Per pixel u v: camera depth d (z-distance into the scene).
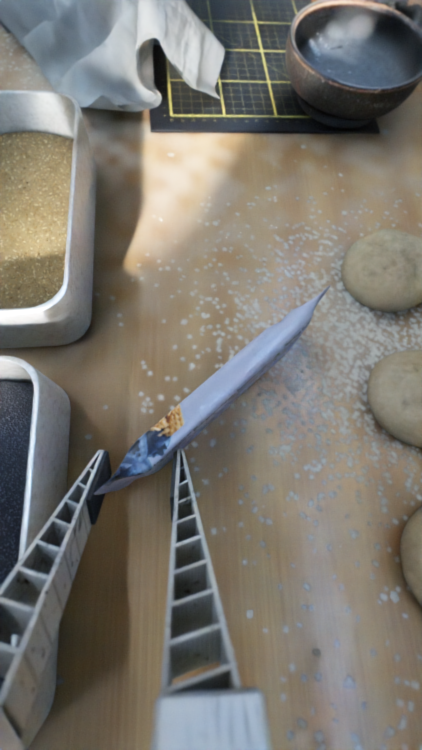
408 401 0.193
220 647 0.095
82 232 0.211
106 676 0.163
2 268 0.205
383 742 0.162
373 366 0.228
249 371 0.164
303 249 0.258
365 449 0.209
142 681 0.164
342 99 0.265
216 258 0.250
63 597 0.111
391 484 0.203
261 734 0.070
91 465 0.152
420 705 0.168
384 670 0.172
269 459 0.203
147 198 0.265
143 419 0.206
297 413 0.214
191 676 0.166
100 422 0.204
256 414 0.212
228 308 0.237
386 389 0.201
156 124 0.289
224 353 0.225
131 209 0.260
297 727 0.162
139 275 0.241
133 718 0.159
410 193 0.286
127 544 0.183
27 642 0.087
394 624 0.179
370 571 0.187
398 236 0.229
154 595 0.176
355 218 0.273
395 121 0.316
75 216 0.198
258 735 0.069
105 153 0.278
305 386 0.221
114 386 0.212
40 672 0.094
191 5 0.352
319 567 0.186
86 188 0.228
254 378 0.175
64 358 0.216
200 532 0.119
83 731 0.156
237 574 0.182
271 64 0.328
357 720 0.164
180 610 0.098
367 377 0.225
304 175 0.285
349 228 0.269
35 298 0.202
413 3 0.302
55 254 0.215
